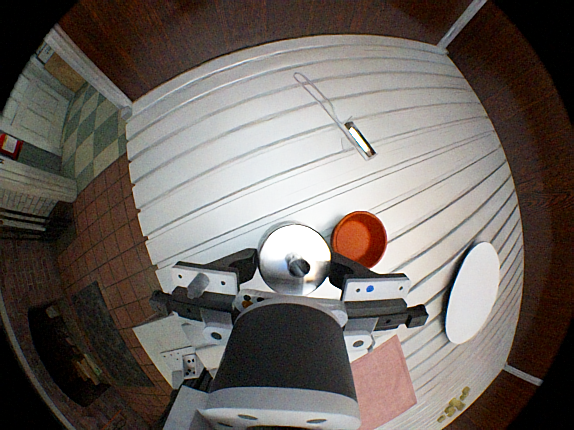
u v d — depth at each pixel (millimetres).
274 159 265
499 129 277
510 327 267
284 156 266
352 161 269
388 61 286
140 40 147
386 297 111
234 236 270
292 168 266
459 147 281
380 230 234
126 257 984
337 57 281
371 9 206
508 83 148
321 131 282
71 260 952
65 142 997
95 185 996
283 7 195
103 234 983
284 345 60
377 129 274
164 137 266
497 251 274
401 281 107
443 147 282
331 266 166
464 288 257
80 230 972
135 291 974
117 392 877
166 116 272
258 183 269
